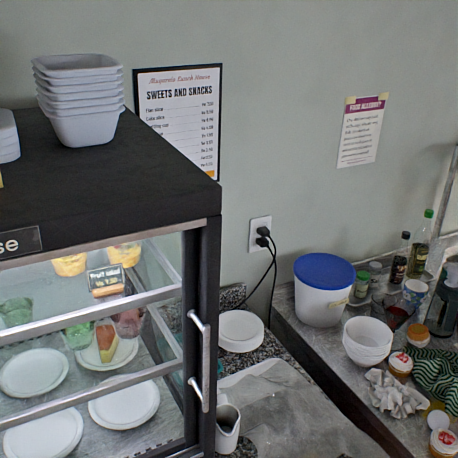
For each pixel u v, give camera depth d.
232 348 1.379
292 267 1.673
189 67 1.181
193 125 1.254
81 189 0.667
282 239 1.592
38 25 0.999
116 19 1.063
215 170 1.346
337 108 1.457
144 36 1.106
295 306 1.612
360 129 1.534
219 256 0.745
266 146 1.398
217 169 1.348
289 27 1.265
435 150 1.750
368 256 1.842
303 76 1.351
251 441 1.147
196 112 1.242
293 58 1.311
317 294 1.488
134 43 1.103
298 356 1.576
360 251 1.806
